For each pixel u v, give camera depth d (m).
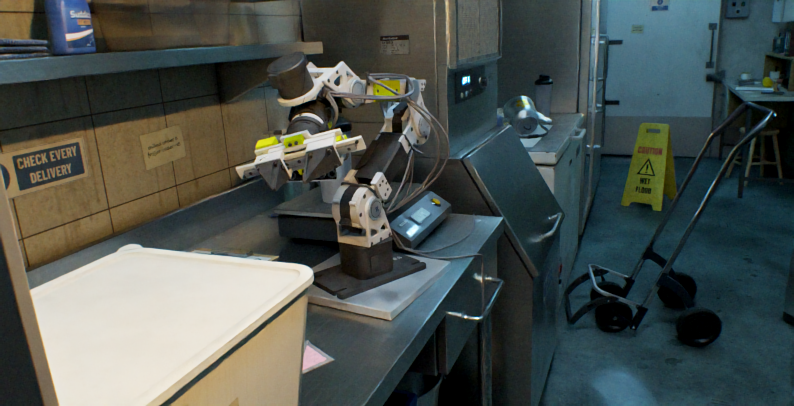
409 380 1.687
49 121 1.093
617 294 2.744
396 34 1.613
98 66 0.874
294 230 1.399
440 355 1.156
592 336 2.572
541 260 1.722
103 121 1.206
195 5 1.431
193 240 1.430
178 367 0.508
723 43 5.522
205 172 1.501
